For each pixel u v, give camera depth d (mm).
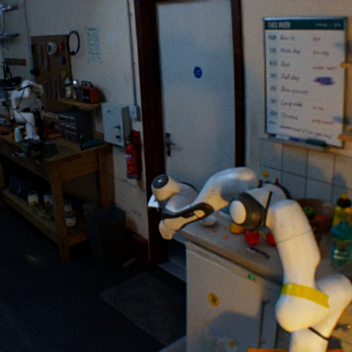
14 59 4927
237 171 1315
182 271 3197
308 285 1043
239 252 1747
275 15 2048
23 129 4326
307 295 1029
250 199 1200
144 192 3296
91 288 3102
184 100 2891
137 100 3155
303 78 1974
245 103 2326
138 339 2510
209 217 2057
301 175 2082
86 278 3239
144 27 2938
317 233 1639
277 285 1586
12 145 3871
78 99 3613
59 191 3372
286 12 1990
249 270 1717
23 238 3963
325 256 1614
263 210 1181
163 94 3061
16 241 3913
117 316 2754
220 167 2721
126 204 3546
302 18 1907
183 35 2777
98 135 3660
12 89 4768
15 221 4336
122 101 3317
